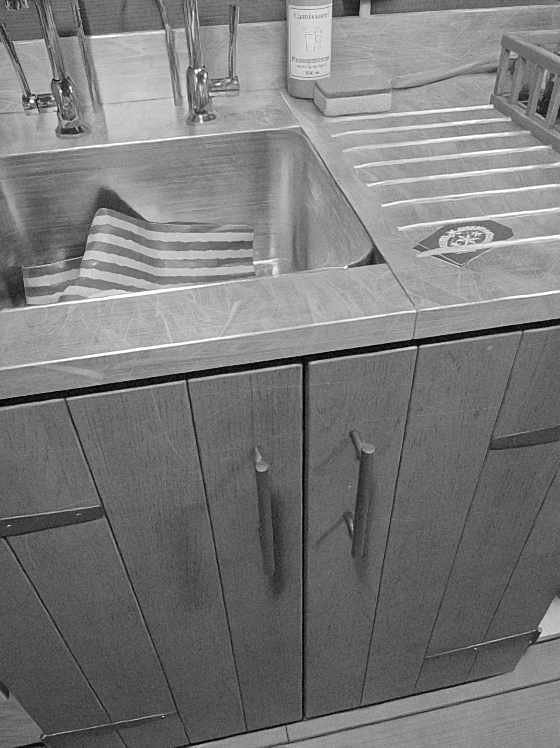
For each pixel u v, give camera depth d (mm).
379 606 817
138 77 871
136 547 625
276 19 869
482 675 1071
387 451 603
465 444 621
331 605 788
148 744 977
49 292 791
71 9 812
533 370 568
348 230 630
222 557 667
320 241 751
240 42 867
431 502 678
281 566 703
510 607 905
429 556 756
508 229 581
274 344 481
